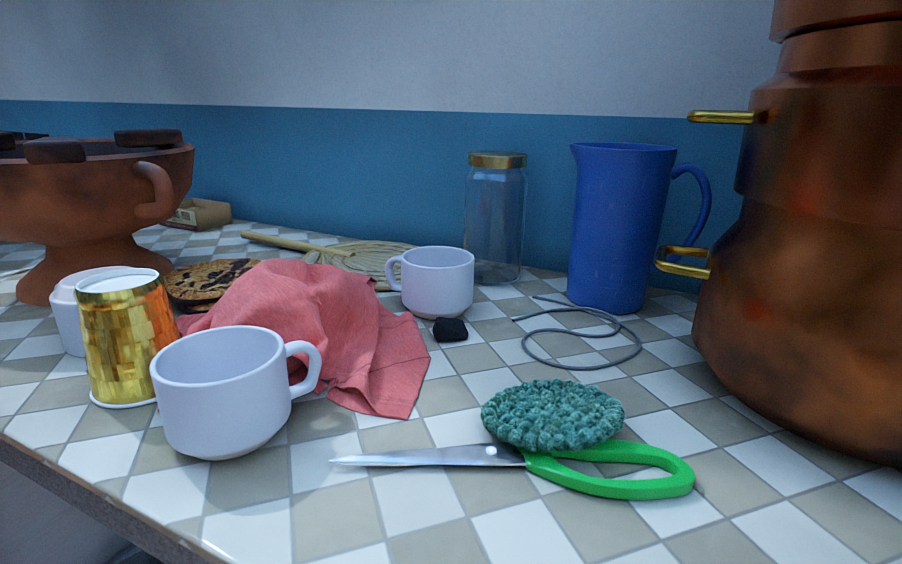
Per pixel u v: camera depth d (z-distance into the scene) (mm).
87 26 984
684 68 553
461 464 316
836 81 289
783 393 338
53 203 482
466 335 491
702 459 332
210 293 539
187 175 606
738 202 572
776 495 302
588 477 298
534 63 624
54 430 349
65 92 1088
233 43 831
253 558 255
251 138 884
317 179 847
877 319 289
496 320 538
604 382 422
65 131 1138
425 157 738
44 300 553
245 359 375
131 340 364
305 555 257
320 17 740
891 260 289
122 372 367
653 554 261
